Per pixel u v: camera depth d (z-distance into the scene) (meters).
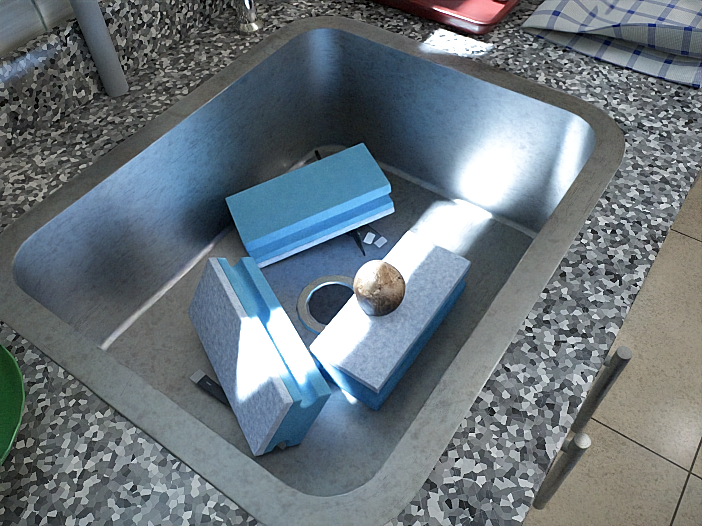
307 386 0.482
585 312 0.405
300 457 0.510
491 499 0.331
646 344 1.343
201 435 0.357
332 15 0.645
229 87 0.572
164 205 0.570
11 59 0.486
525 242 0.649
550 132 0.560
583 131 0.532
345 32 0.625
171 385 0.555
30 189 0.493
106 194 0.504
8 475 0.347
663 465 1.176
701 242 1.518
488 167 0.633
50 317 0.412
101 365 0.388
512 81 0.562
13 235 0.460
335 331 0.533
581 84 0.559
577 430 0.565
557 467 0.460
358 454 0.510
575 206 0.462
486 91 0.571
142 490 0.340
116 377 0.382
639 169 0.488
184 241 0.619
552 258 0.432
